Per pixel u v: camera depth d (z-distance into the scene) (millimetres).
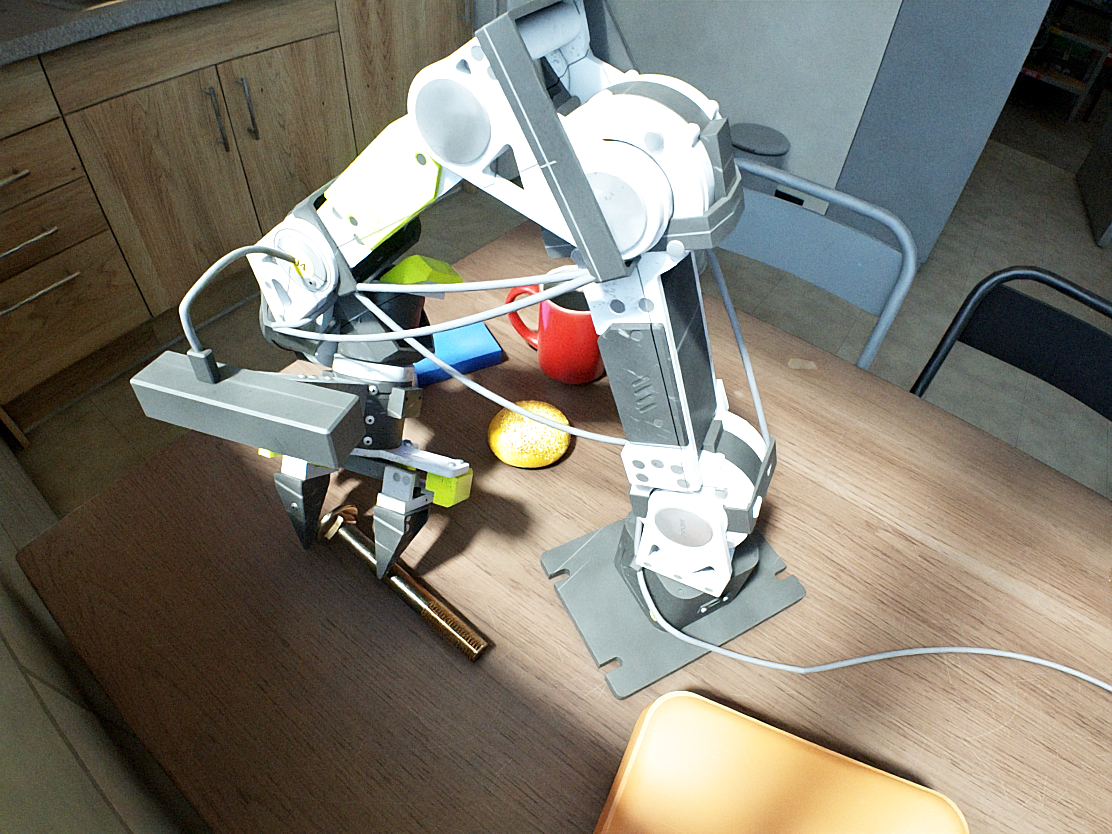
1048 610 475
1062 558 513
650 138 223
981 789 376
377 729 389
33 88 1061
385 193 292
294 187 1734
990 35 1660
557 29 242
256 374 300
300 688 403
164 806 370
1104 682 430
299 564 467
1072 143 3835
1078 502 560
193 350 283
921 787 319
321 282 346
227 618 432
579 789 373
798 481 557
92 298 1394
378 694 405
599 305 291
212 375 289
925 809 305
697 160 228
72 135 1174
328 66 1614
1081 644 453
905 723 409
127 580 444
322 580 460
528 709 406
